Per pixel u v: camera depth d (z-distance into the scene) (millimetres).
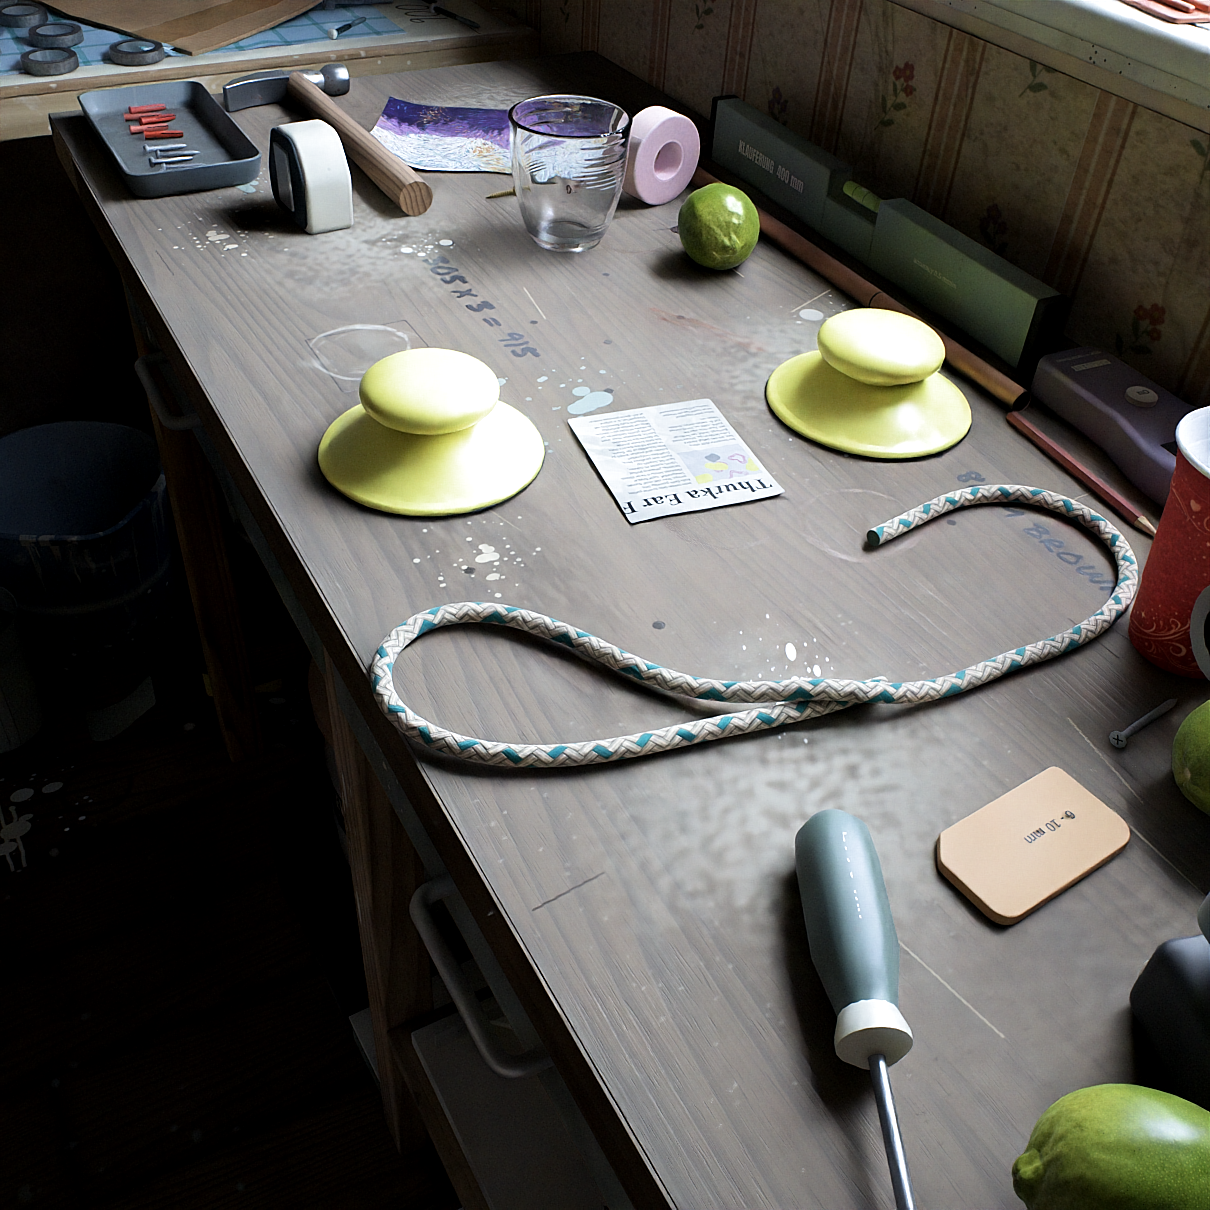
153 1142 1166
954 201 881
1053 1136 348
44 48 1130
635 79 1184
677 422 704
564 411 711
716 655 557
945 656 565
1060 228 805
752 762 508
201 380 717
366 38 1241
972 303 796
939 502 642
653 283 845
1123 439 683
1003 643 574
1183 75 664
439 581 587
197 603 1361
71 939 1331
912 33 870
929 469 684
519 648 554
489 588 585
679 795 492
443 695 528
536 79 1168
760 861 469
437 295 814
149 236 862
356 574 588
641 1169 383
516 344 768
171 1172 1146
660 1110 391
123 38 1197
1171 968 399
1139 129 732
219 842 1442
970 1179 378
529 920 443
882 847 477
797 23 975
